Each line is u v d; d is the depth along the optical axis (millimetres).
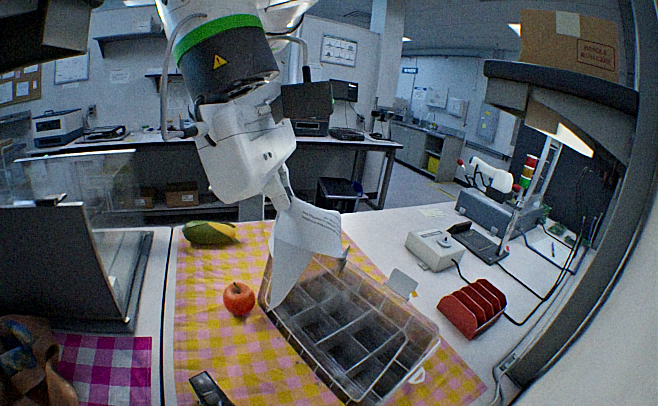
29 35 126
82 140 1464
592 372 66
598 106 183
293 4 273
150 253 556
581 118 217
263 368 337
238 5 202
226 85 215
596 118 191
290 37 239
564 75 216
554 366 194
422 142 4681
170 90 2127
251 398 283
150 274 490
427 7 2594
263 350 370
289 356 365
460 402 263
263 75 239
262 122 260
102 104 1905
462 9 2283
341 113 2848
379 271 600
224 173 187
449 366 337
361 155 3166
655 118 81
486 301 422
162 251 573
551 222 974
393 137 5495
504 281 556
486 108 3682
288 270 301
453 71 4351
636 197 127
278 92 2514
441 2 2300
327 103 224
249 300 418
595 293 177
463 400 266
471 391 278
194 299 451
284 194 279
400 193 3710
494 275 585
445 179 4568
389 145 2311
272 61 237
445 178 4557
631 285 85
